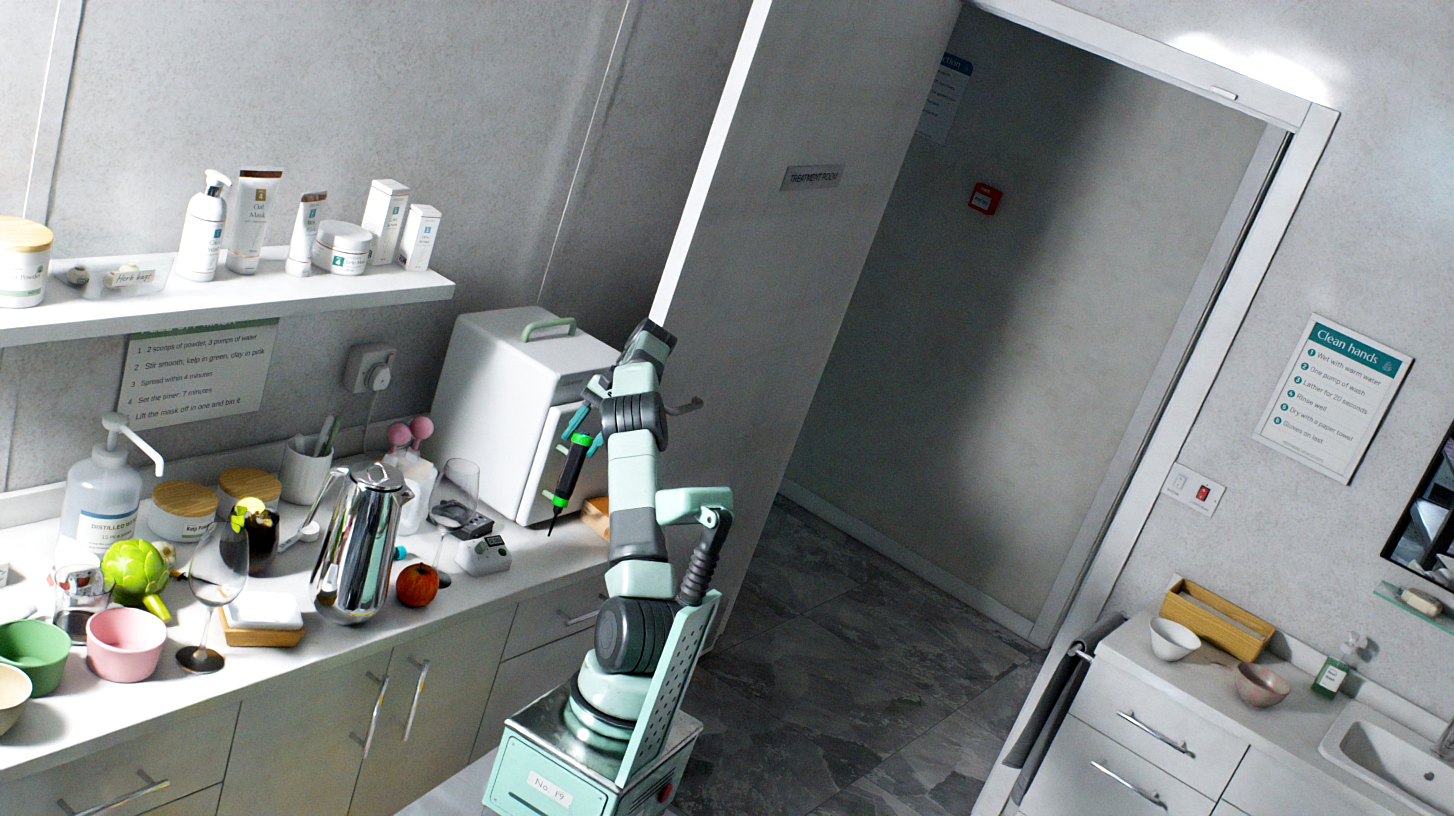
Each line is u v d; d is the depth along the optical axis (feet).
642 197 10.810
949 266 16.982
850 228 12.531
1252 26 10.961
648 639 7.056
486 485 9.374
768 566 16.714
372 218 8.324
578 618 9.239
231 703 7.003
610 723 7.132
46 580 7.167
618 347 11.527
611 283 11.026
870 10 10.905
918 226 17.120
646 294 11.482
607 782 6.879
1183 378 11.661
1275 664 11.352
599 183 10.312
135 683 6.765
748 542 14.030
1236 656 11.212
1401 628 11.011
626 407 7.703
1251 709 10.483
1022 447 16.819
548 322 9.352
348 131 8.211
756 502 13.710
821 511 18.370
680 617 6.499
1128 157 15.652
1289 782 10.138
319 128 8.030
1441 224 10.446
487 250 9.690
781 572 16.681
